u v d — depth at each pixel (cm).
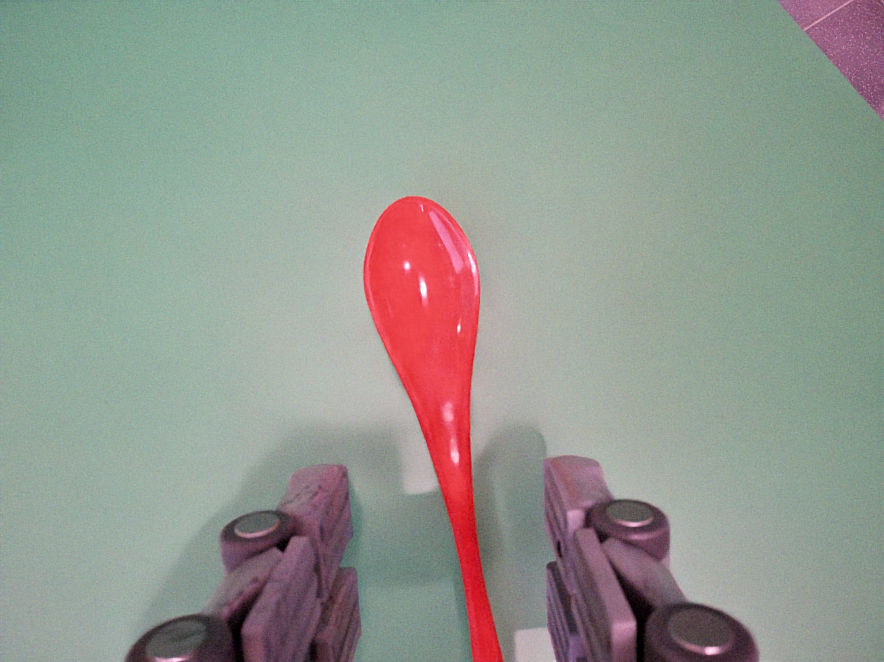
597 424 20.3
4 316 20.1
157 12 22.8
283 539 11.9
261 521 12.4
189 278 20.7
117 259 20.7
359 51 22.9
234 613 10.0
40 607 18.2
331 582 13.2
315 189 21.6
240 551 11.6
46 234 20.7
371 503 19.4
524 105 22.7
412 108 22.4
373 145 22.0
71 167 21.3
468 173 22.0
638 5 23.9
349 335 20.5
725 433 20.4
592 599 10.0
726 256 21.8
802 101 23.3
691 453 20.2
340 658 13.7
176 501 19.1
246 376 20.0
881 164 22.9
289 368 20.2
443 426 19.4
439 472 19.0
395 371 20.3
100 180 21.3
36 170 21.2
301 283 20.8
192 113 22.0
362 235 21.3
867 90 106.0
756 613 19.2
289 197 21.5
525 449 20.0
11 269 20.4
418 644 18.5
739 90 23.3
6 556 18.5
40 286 20.4
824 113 23.3
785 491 20.1
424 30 23.2
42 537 18.7
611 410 20.4
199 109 22.0
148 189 21.3
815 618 19.3
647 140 22.6
